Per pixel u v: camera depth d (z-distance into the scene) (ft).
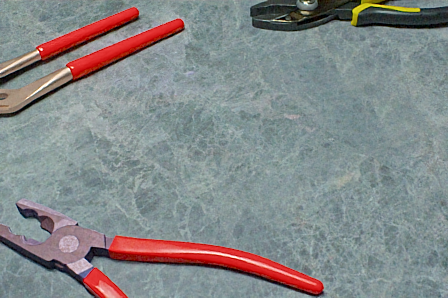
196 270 1.180
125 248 1.173
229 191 1.306
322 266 1.183
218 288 1.154
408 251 1.202
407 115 1.452
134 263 1.191
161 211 1.273
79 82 1.538
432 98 1.490
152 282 1.163
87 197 1.298
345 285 1.154
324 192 1.302
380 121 1.439
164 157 1.370
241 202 1.287
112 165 1.356
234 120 1.444
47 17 1.725
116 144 1.397
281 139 1.403
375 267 1.179
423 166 1.346
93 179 1.330
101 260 1.195
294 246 1.214
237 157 1.369
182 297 1.142
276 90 1.510
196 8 1.740
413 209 1.269
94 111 1.468
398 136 1.407
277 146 1.389
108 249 1.176
